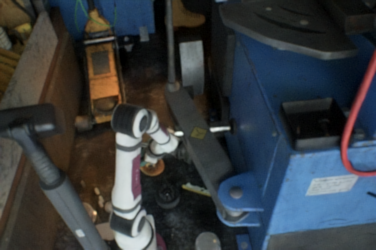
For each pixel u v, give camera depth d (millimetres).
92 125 1488
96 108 1485
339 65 775
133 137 726
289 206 753
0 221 818
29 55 969
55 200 628
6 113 529
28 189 978
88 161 1372
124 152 726
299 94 711
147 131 797
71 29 1949
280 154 673
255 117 835
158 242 1063
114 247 909
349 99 692
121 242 865
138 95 1652
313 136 620
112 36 1764
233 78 1082
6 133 525
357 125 621
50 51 1148
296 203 745
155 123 805
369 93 587
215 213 1176
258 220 933
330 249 993
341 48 669
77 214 689
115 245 913
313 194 720
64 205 646
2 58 1010
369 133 601
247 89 890
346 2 730
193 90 1249
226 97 1207
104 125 1516
